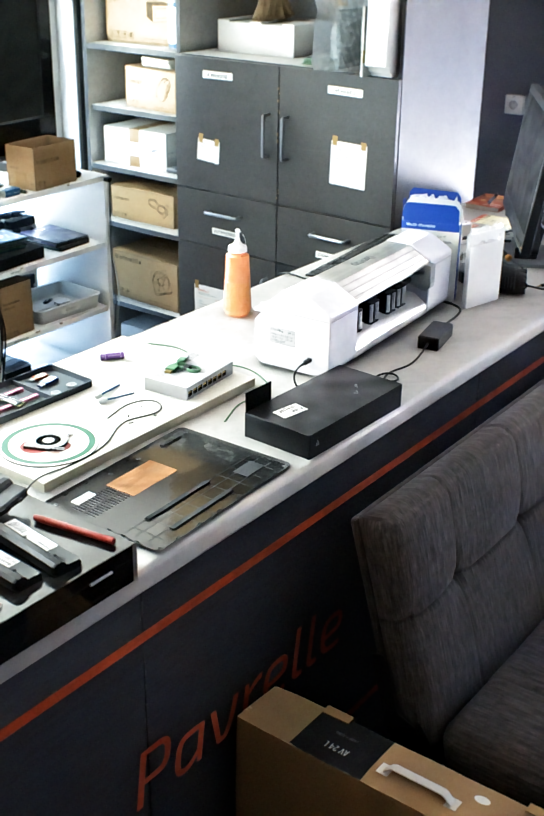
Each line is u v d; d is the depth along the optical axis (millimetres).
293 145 3362
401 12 3014
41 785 1621
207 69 3466
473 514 2108
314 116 3281
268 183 3469
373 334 2317
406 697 2006
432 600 2001
